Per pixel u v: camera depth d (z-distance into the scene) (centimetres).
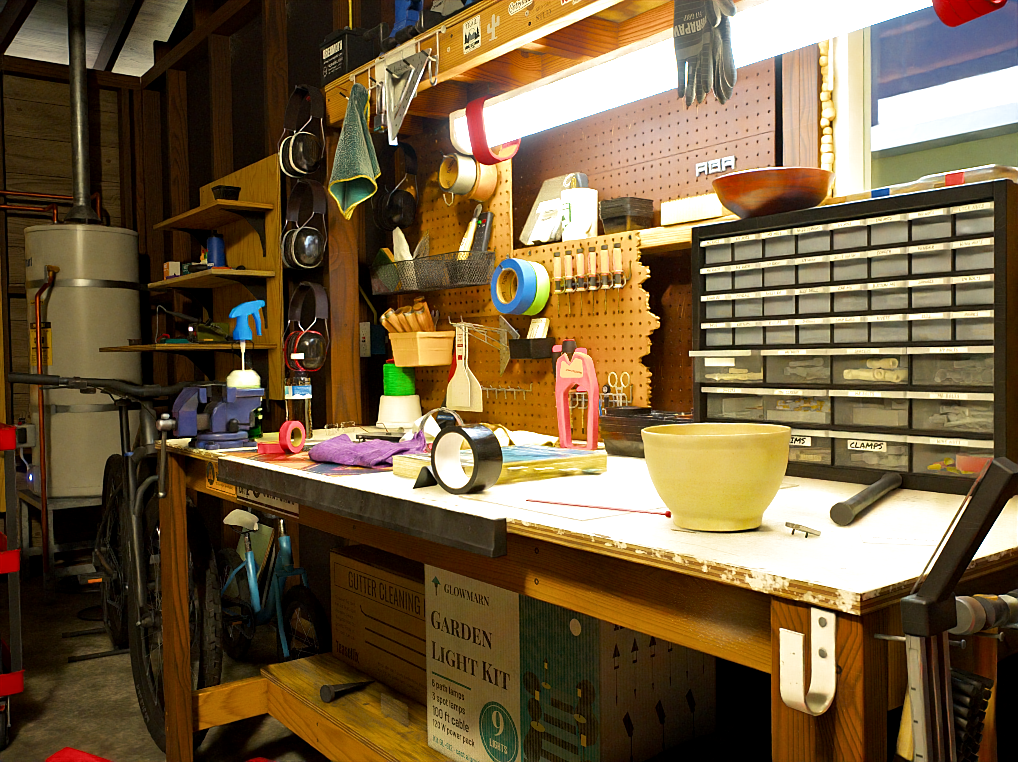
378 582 224.9
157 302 491.2
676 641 94.5
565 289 205.7
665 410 198.9
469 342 236.7
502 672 168.4
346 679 228.1
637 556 92.6
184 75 463.7
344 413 251.6
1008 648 88.8
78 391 426.2
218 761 250.4
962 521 68.0
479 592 172.9
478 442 125.1
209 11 429.0
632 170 204.5
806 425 139.5
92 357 428.1
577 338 203.0
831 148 167.4
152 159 496.9
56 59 497.7
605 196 211.6
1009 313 115.3
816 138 168.0
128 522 265.2
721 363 148.2
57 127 480.0
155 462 288.2
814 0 137.6
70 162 484.0
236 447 198.7
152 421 279.7
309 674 232.1
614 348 194.3
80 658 335.7
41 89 475.1
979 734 74.6
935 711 70.8
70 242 423.6
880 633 75.1
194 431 196.5
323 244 243.3
